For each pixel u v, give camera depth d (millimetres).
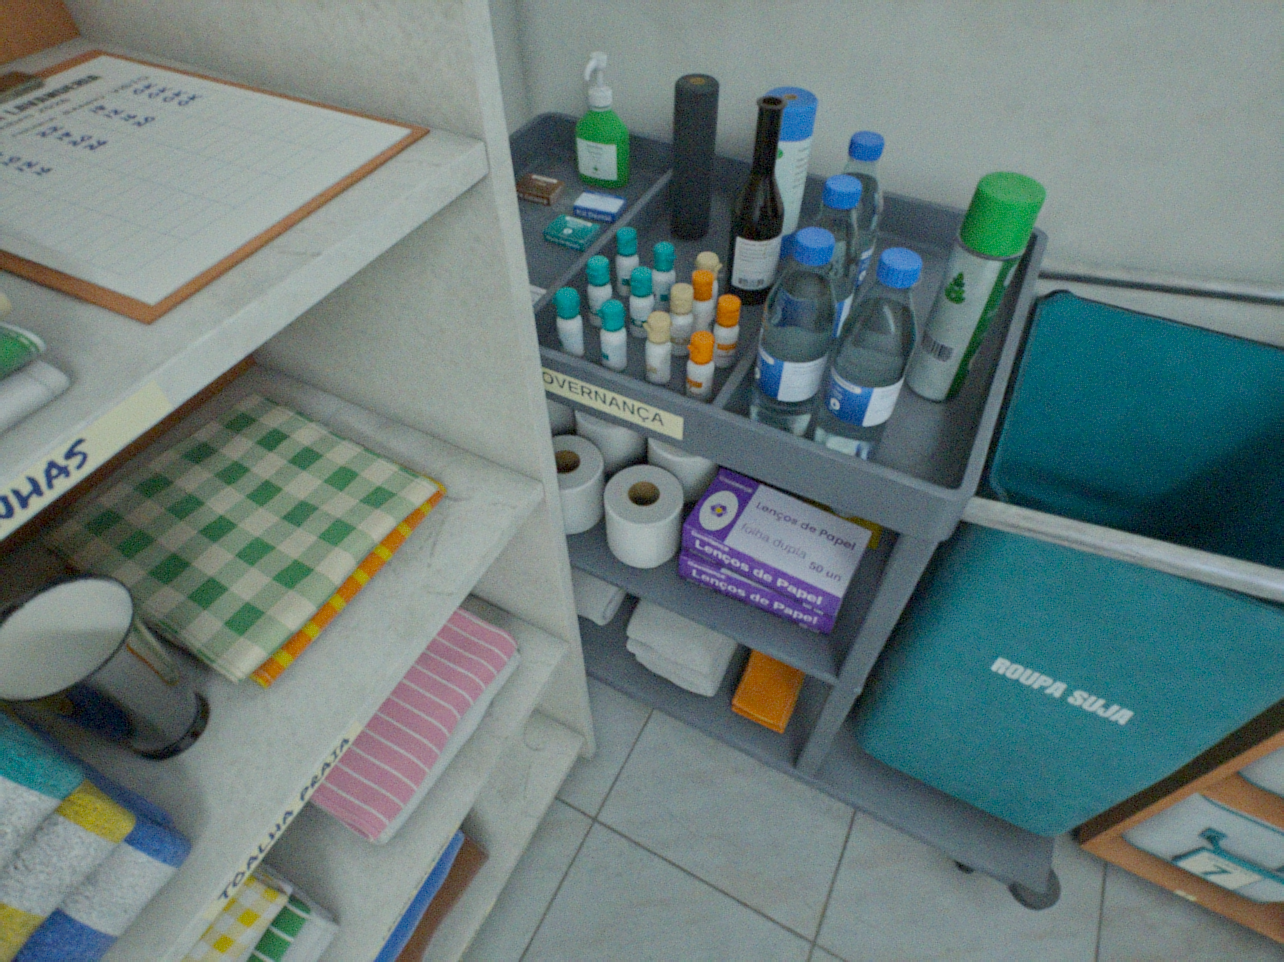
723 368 803
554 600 910
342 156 440
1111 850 1175
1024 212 603
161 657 502
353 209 409
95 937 440
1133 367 896
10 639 461
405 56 448
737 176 1015
